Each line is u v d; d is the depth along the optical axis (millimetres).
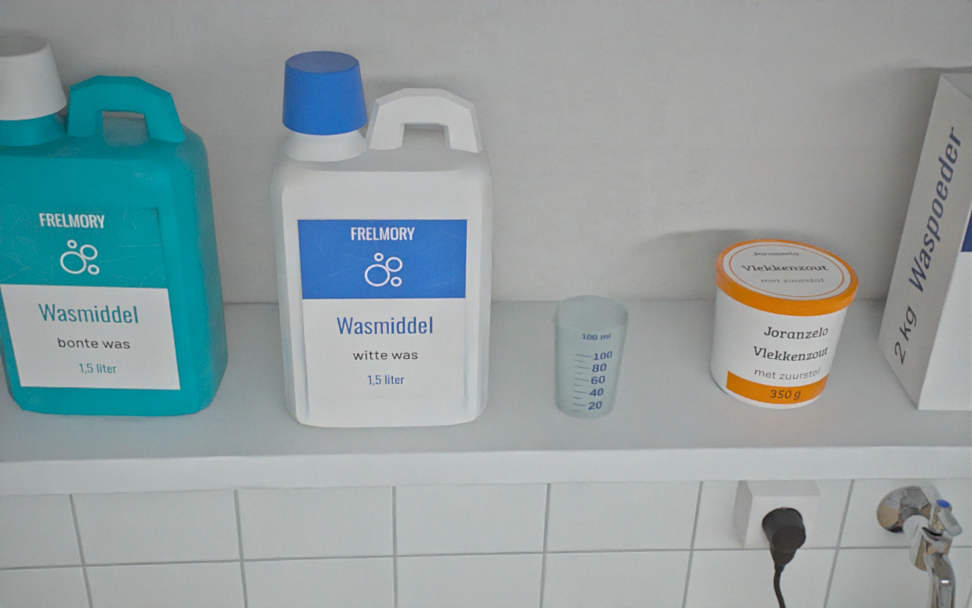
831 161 962
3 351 814
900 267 909
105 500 1078
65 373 813
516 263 991
